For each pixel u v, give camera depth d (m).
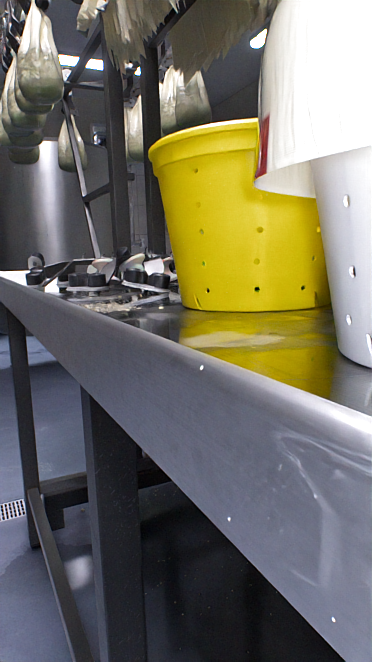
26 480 1.415
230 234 0.515
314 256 0.533
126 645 0.513
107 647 0.505
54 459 2.134
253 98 5.636
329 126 0.205
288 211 0.502
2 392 3.246
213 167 0.500
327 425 0.094
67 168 2.413
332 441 0.091
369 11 0.181
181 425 0.158
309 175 0.376
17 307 0.641
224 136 0.482
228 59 4.917
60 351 0.362
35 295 0.469
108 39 1.266
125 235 1.541
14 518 1.658
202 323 0.464
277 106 0.239
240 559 1.394
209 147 0.491
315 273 0.538
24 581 1.332
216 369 0.137
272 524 0.113
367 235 0.238
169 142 0.518
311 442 0.096
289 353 0.312
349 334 0.276
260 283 0.525
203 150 0.495
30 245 3.215
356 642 0.090
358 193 0.237
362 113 0.191
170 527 1.570
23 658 1.075
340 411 0.095
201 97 1.692
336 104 0.200
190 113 1.677
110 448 0.474
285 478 0.106
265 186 0.334
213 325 0.448
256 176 0.275
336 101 0.200
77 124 5.959
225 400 0.128
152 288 0.855
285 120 0.232
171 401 0.164
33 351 4.652
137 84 2.138
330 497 0.093
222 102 6.275
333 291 0.290
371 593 0.085
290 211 0.502
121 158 1.501
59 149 2.399
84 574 1.352
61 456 2.163
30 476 1.419
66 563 1.404
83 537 1.531
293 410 0.103
